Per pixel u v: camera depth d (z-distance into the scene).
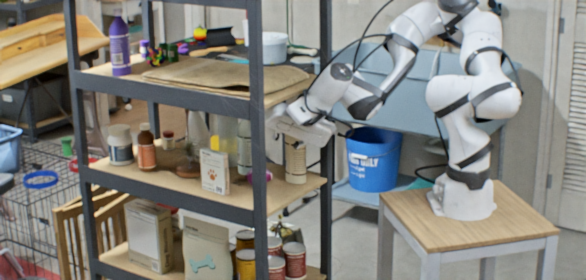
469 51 2.282
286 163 2.678
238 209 2.471
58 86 5.843
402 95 3.825
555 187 4.161
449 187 2.300
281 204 2.528
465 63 2.295
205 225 2.649
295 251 2.777
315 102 2.384
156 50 2.778
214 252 2.629
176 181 2.716
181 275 2.846
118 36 2.643
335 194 4.245
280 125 2.470
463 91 2.202
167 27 6.818
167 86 2.489
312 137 2.504
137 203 2.875
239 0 2.254
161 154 2.960
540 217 2.298
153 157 2.788
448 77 2.238
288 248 2.799
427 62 4.256
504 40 4.095
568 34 3.900
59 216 3.049
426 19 2.449
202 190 2.641
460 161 2.258
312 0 4.648
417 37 2.447
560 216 4.189
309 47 4.699
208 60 2.771
